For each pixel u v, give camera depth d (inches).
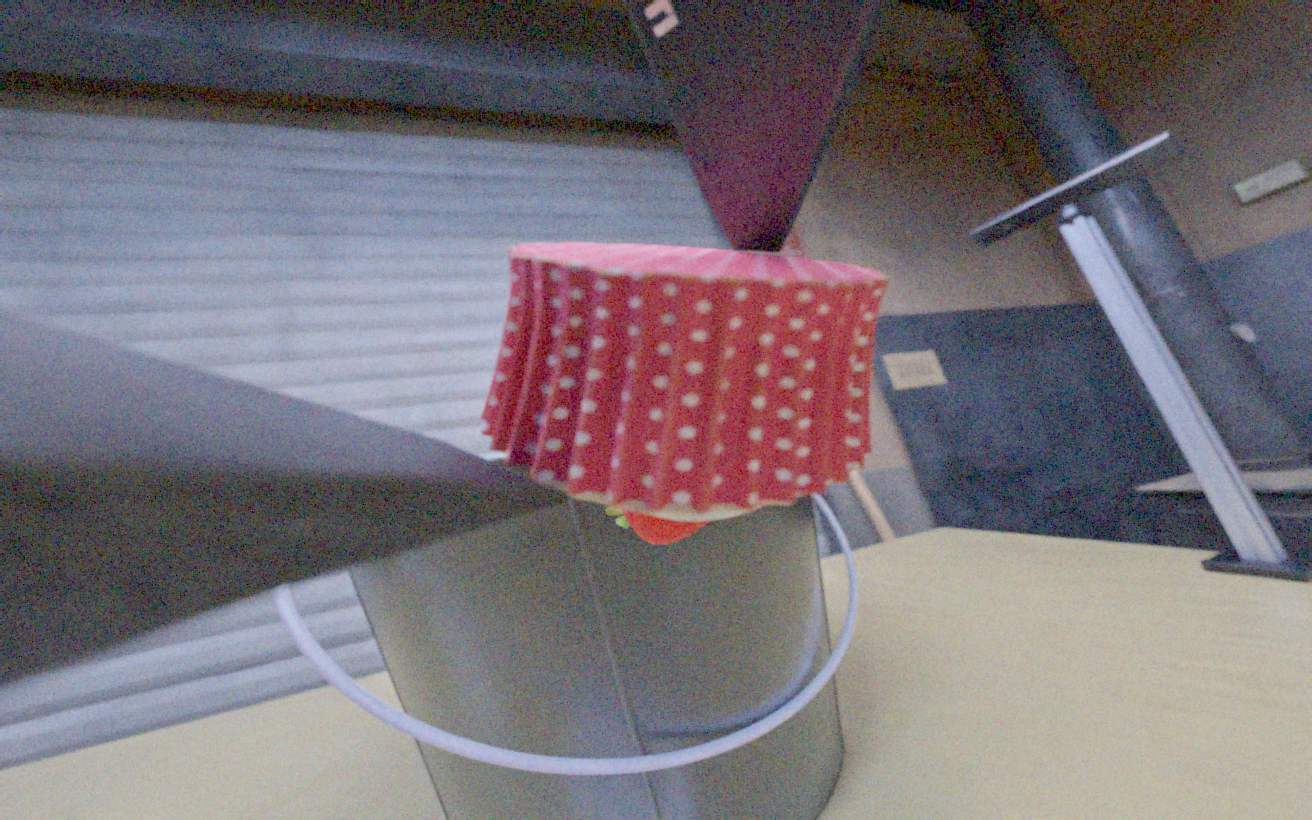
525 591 6.82
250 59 38.75
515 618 6.84
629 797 6.80
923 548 25.09
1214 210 56.07
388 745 13.16
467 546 6.90
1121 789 7.64
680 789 6.92
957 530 27.98
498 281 44.22
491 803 7.17
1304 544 33.74
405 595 7.37
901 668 12.73
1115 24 60.93
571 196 50.19
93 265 36.06
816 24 2.09
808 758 8.12
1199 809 7.05
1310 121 48.44
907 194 66.99
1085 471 58.13
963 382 57.15
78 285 35.29
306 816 10.51
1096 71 63.69
